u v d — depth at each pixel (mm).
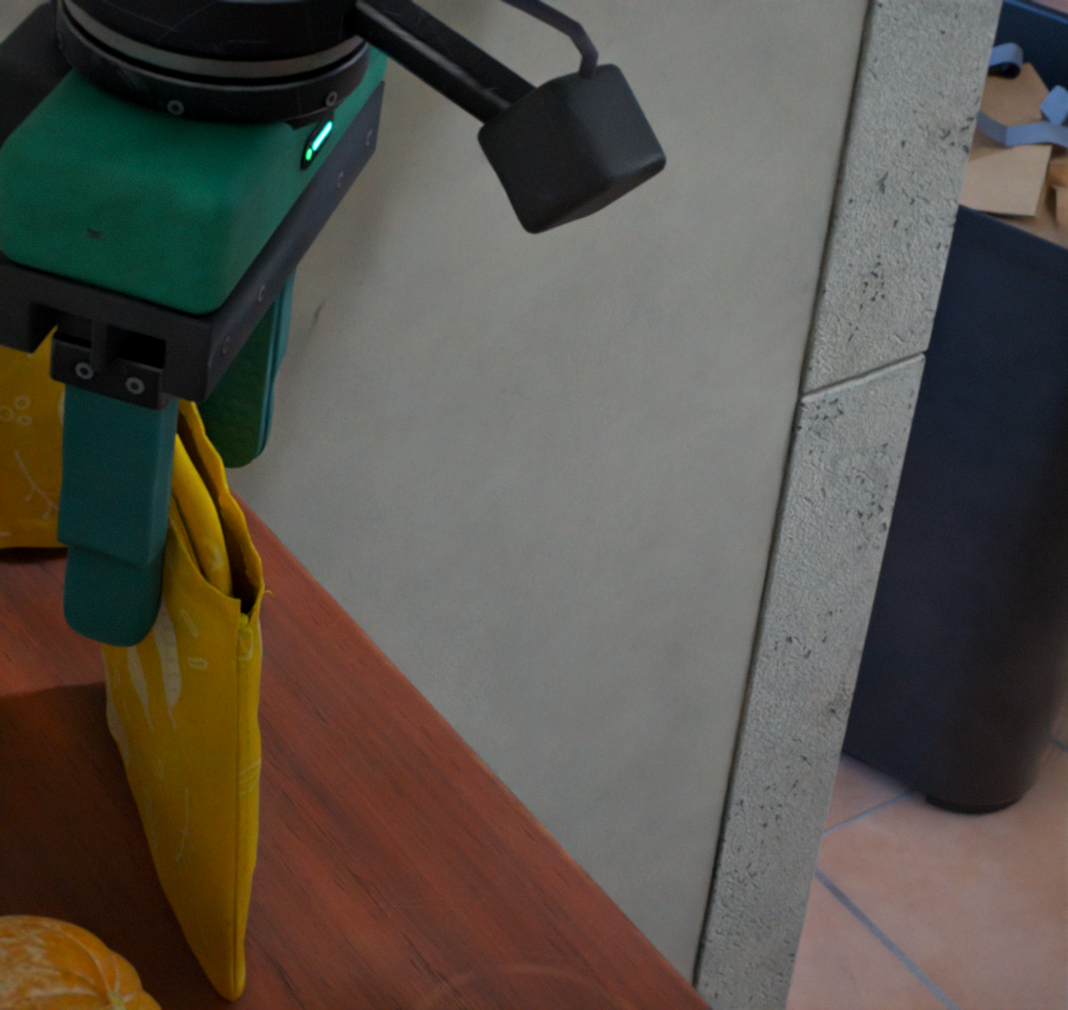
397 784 694
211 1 478
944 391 1644
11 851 663
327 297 964
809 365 1161
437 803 689
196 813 593
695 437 1145
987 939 1755
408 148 946
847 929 1752
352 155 569
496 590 1123
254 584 571
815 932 1747
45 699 709
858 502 1245
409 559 1077
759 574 1236
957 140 1131
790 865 1406
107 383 520
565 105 477
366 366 997
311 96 503
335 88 507
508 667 1160
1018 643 1727
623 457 1123
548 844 681
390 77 921
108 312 498
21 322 506
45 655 724
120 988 561
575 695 1202
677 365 1109
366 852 673
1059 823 1852
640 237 1048
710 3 996
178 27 482
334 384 992
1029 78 1769
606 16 967
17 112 525
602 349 1074
